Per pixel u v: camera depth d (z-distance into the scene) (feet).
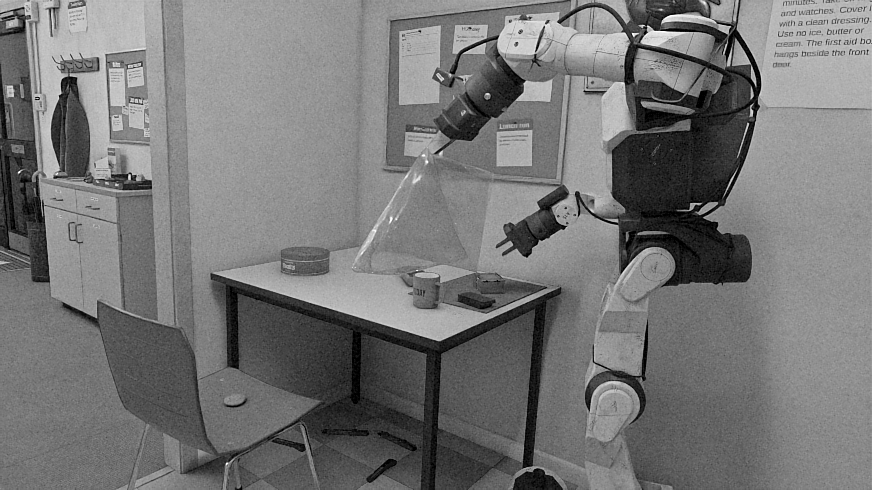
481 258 7.262
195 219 6.350
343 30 7.741
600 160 6.185
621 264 4.357
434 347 4.604
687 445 5.995
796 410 5.352
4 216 17.659
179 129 5.994
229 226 6.721
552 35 2.903
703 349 5.783
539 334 6.542
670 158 3.935
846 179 4.913
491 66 3.184
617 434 4.420
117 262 10.328
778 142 5.180
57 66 13.566
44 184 11.907
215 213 6.544
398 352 8.326
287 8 6.947
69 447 7.077
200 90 6.178
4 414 7.802
